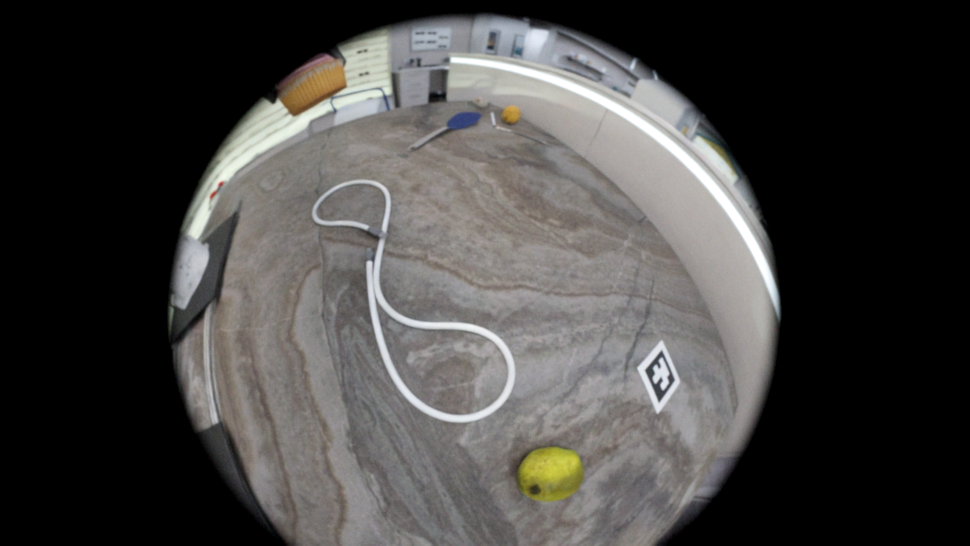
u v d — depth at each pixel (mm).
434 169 394
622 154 439
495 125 545
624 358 276
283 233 300
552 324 284
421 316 269
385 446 204
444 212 342
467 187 376
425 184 370
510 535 169
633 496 188
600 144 482
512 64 475
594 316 296
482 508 185
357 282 277
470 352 259
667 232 444
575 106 451
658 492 186
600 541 156
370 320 260
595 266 335
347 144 443
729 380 281
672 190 362
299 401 206
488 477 202
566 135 568
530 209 369
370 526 155
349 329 252
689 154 248
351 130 493
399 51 1165
